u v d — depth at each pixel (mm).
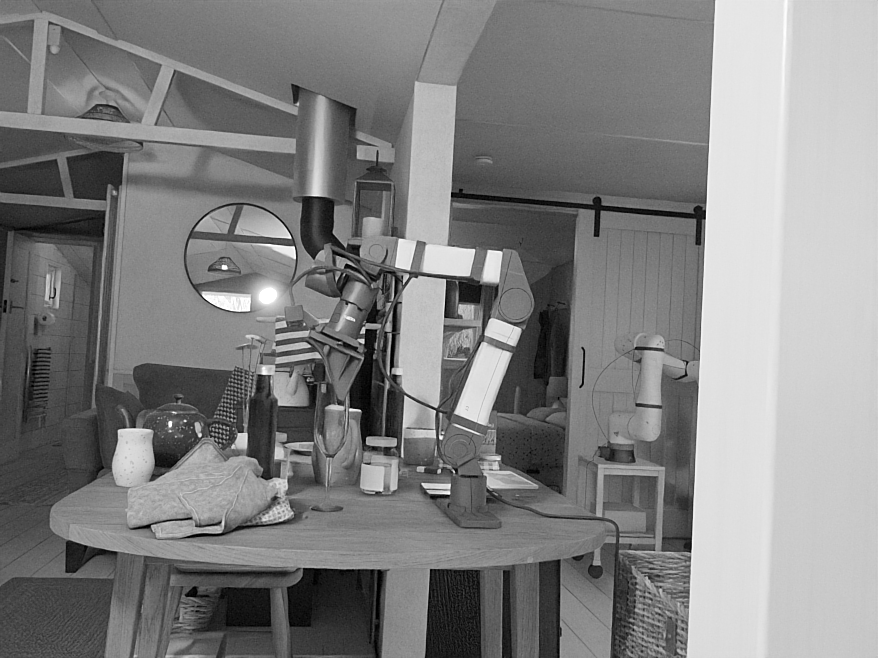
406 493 1538
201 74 3137
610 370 4781
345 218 4648
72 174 5279
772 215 455
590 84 3003
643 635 1337
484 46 2701
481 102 3281
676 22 2416
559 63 2814
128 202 4473
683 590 1530
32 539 3945
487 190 4778
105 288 4558
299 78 2833
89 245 6708
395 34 2203
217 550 1057
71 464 3398
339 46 2421
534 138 3755
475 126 3617
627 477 4785
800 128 453
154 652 1703
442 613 2608
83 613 2891
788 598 443
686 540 4800
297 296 4594
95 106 3930
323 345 1313
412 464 1960
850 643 448
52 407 7636
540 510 1438
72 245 6699
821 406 450
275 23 2413
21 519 4367
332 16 2226
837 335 453
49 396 7527
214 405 4126
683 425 4847
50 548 3794
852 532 450
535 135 3705
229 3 2381
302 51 2566
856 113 459
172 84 3474
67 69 3641
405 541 1140
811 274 451
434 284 2425
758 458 454
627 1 2314
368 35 2270
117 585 1402
